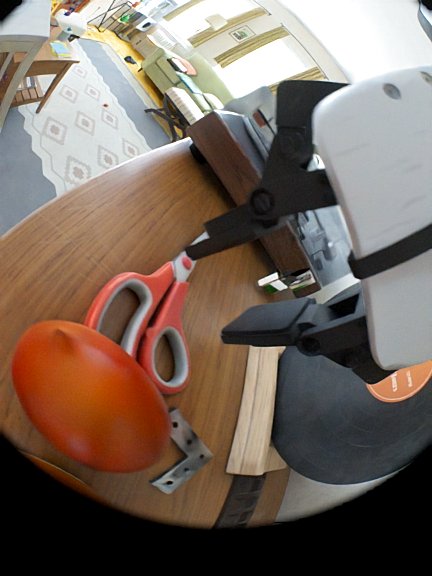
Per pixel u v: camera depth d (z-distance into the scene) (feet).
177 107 6.739
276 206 0.245
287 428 0.407
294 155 0.236
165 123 7.702
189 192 0.872
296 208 0.230
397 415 0.231
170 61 7.584
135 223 0.541
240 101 1.001
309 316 0.275
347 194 0.174
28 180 2.376
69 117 3.583
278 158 0.249
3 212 1.804
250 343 0.296
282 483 0.297
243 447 0.337
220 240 0.293
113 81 5.798
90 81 4.616
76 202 0.397
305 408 0.456
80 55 4.373
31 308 0.219
